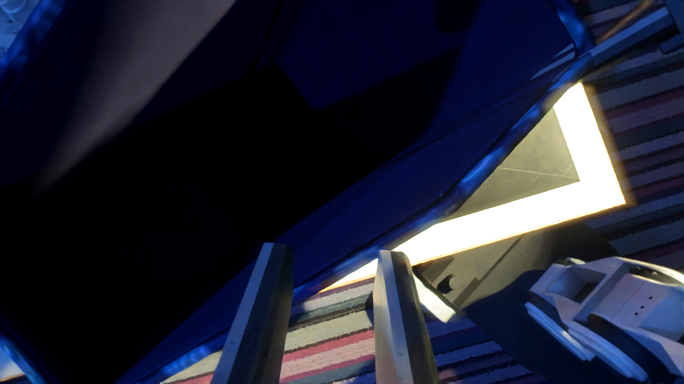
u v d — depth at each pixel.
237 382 0.070
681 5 0.130
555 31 0.174
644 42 0.150
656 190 1.294
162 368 0.179
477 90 0.222
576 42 0.171
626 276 0.710
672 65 1.319
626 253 1.288
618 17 1.349
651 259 1.279
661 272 0.673
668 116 1.308
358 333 1.353
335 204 0.265
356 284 1.367
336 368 1.351
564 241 1.150
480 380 1.302
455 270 1.133
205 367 1.395
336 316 1.364
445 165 0.150
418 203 0.128
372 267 0.637
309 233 0.228
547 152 0.622
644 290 0.651
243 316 0.086
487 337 1.311
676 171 1.292
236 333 0.081
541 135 0.625
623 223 1.296
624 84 1.331
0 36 0.739
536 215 0.619
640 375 0.638
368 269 0.638
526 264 1.156
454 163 0.144
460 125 0.210
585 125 0.622
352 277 0.639
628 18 0.873
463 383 1.306
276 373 0.093
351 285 1.368
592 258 1.139
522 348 1.138
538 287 1.023
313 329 1.368
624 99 1.327
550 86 0.158
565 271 0.957
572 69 0.161
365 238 0.134
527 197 0.622
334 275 0.134
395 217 0.132
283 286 0.099
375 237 0.131
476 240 0.625
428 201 0.124
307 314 1.374
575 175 0.615
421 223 0.121
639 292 0.657
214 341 0.159
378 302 0.110
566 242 1.149
